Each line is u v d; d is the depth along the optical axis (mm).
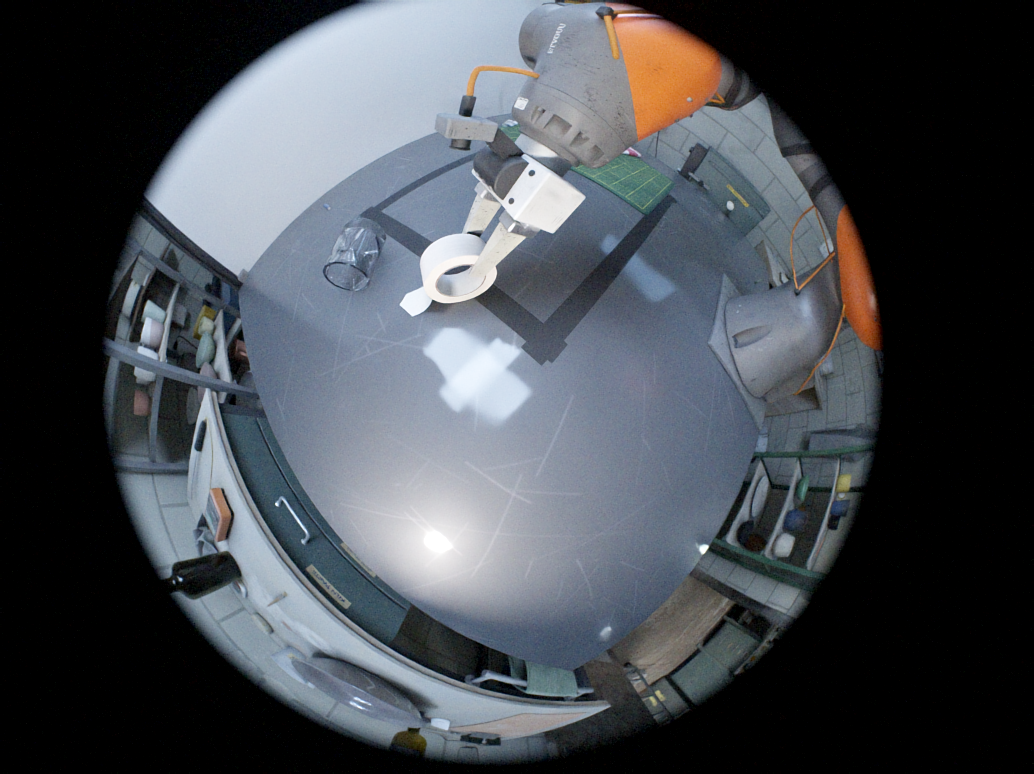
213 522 119
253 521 173
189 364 307
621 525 228
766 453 515
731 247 365
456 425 263
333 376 277
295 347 288
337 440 256
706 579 535
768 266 474
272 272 335
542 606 200
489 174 134
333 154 314
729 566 456
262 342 293
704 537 206
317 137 231
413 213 346
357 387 273
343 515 232
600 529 229
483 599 206
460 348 284
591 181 379
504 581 214
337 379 276
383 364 280
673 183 420
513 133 446
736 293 308
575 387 272
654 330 290
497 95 417
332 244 338
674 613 643
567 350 283
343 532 225
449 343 285
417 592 206
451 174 379
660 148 687
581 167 392
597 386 272
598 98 56
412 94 280
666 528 221
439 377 276
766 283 347
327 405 267
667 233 347
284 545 206
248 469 252
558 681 134
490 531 233
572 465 251
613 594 198
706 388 269
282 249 352
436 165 394
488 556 224
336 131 255
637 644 585
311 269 325
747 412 255
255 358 286
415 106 330
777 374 181
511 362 279
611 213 350
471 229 225
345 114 224
